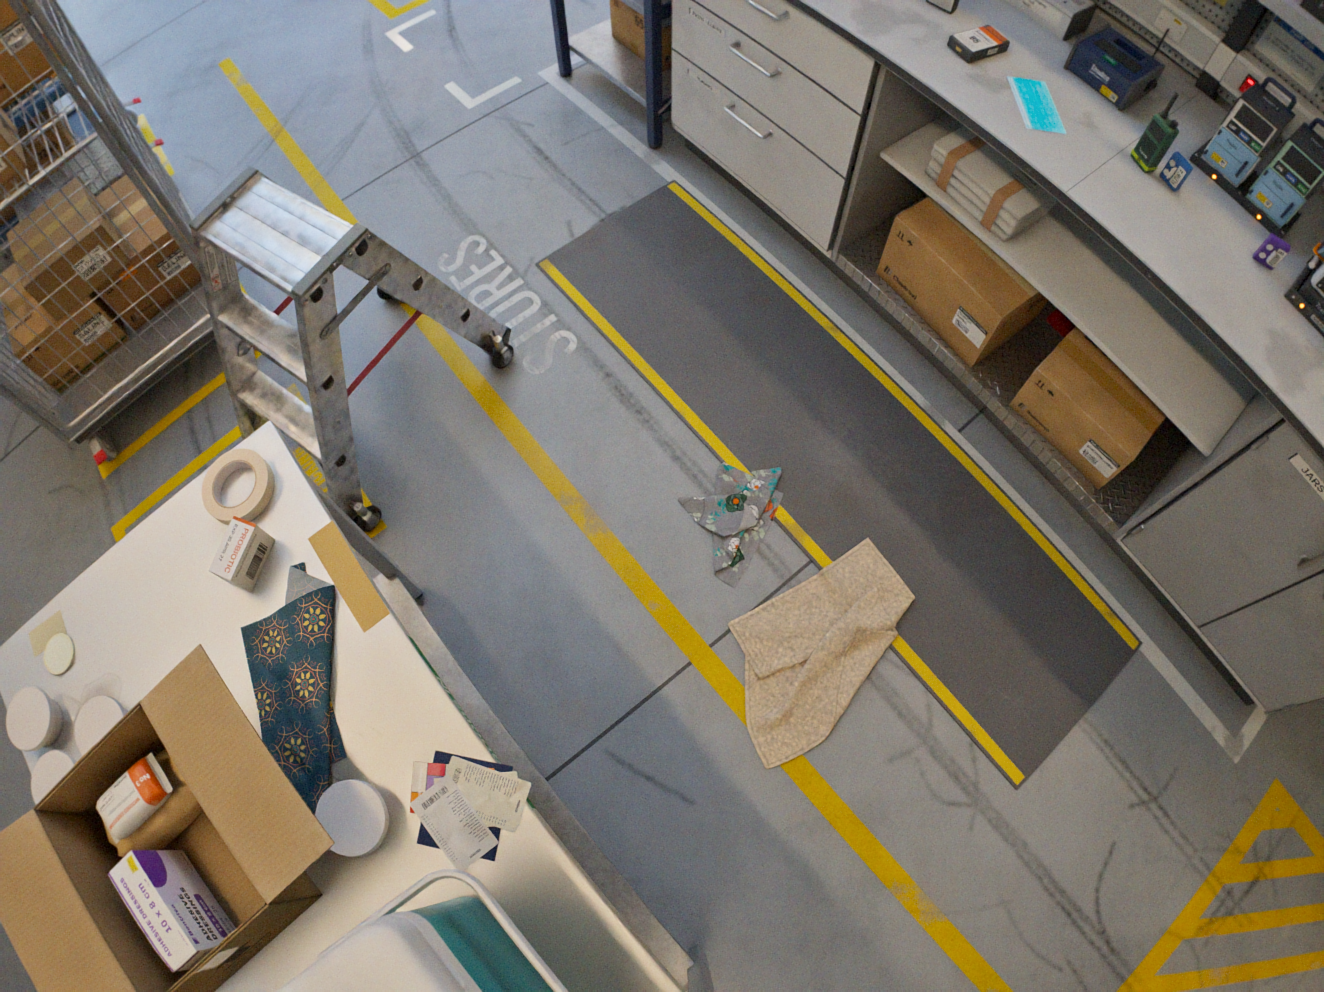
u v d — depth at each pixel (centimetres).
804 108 187.5
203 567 108.3
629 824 178.8
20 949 69.3
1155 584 191.5
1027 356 210.4
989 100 145.5
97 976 71.4
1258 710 188.6
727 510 206.9
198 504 112.0
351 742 100.0
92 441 197.7
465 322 198.3
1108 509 193.9
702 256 237.7
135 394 198.2
